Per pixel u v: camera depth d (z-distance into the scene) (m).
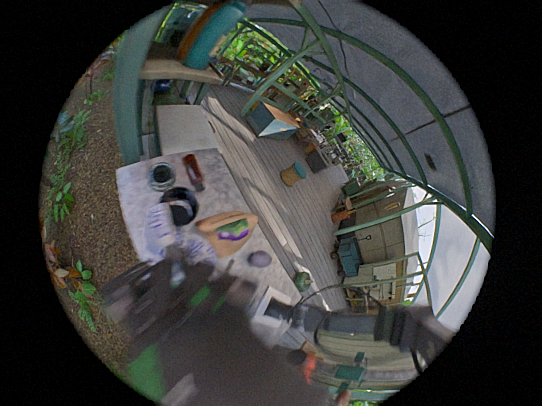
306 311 0.264
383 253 2.265
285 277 0.456
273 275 0.426
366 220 2.729
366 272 2.218
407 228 1.918
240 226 0.327
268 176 2.014
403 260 1.671
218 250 0.327
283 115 2.143
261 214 1.651
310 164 3.325
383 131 2.344
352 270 2.219
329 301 2.002
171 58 0.112
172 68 0.112
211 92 1.856
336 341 1.106
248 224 0.340
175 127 0.538
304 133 3.120
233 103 2.189
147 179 0.253
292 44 1.363
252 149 2.000
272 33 1.074
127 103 0.097
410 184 2.166
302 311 0.266
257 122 2.050
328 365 0.157
